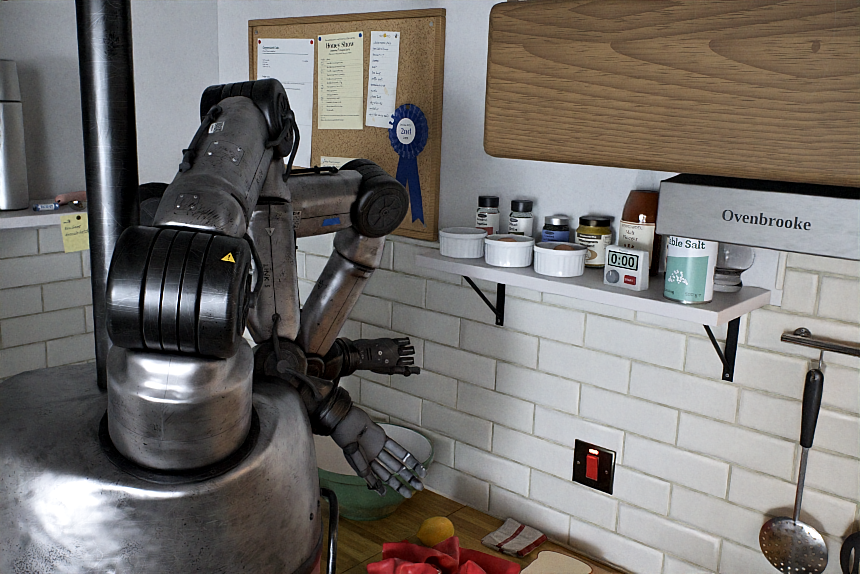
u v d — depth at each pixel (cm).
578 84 84.7
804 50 70.1
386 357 139.8
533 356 162.8
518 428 167.9
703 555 144.7
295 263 101.1
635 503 152.3
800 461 126.0
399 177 178.1
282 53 197.9
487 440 173.7
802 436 124.7
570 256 134.3
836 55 68.5
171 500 76.0
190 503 76.7
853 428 125.2
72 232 169.8
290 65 196.6
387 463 106.8
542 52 86.9
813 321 126.9
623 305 124.7
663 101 79.0
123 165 84.2
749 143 74.2
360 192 117.9
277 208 99.4
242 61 211.0
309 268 203.6
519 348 164.7
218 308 69.5
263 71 203.4
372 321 191.5
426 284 179.3
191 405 73.1
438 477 184.6
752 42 72.8
